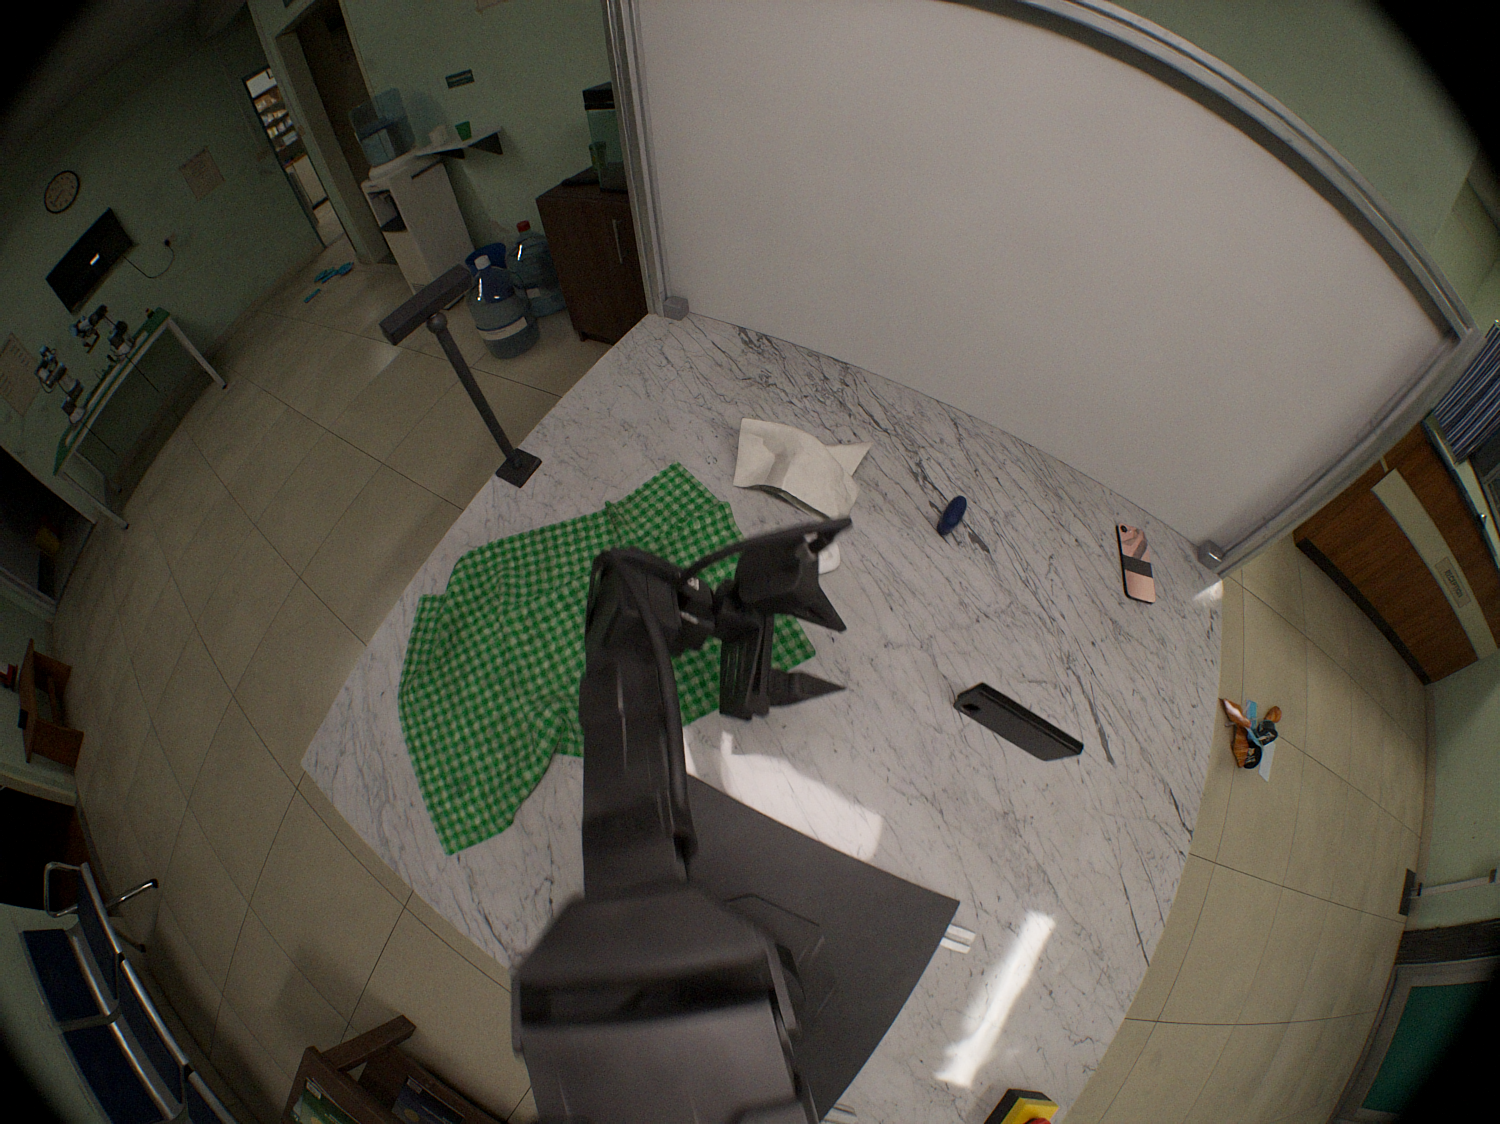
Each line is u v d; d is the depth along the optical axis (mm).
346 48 1301
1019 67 297
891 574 678
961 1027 407
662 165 651
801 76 434
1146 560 668
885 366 823
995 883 491
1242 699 1208
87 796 957
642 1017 122
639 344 899
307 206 3233
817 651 634
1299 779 1018
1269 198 215
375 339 2171
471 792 552
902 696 604
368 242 2506
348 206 2176
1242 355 395
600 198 1275
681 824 184
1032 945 447
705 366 864
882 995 414
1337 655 1211
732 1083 102
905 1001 408
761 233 703
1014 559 684
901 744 578
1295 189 177
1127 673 597
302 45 1020
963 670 615
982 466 758
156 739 1185
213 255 2029
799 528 276
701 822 514
